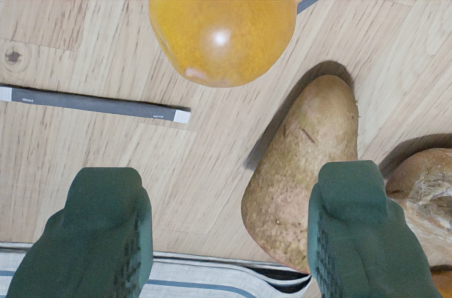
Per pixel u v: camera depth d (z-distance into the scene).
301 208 0.417
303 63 0.414
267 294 0.581
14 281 0.145
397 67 0.421
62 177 0.483
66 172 0.479
